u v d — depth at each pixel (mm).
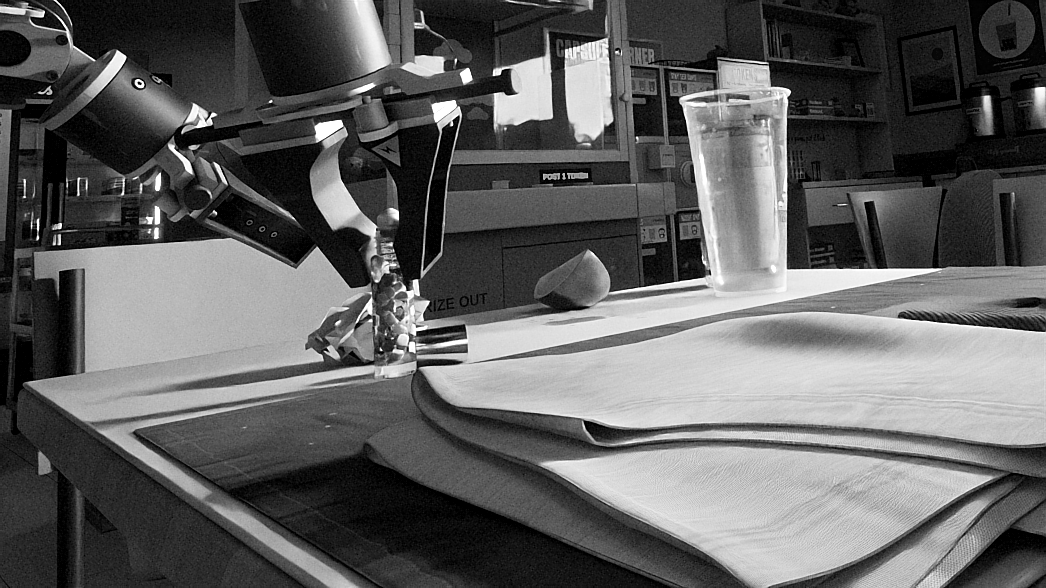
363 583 180
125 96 497
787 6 4650
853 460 198
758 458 207
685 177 3616
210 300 957
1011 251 1138
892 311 500
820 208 4273
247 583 207
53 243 3983
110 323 874
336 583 181
